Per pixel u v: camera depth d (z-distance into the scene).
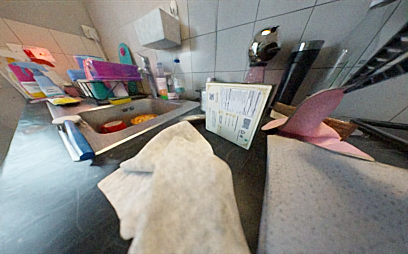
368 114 0.280
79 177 0.133
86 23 0.783
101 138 0.215
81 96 0.629
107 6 0.630
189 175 0.095
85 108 0.449
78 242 0.081
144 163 0.115
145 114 0.604
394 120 0.262
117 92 0.546
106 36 0.781
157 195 0.083
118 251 0.076
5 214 0.097
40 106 0.469
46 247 0.078
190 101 0.543
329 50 0.264
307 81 0.313
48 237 0.083
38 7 0.611
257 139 0.214
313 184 0.104
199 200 0.086
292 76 0.277
